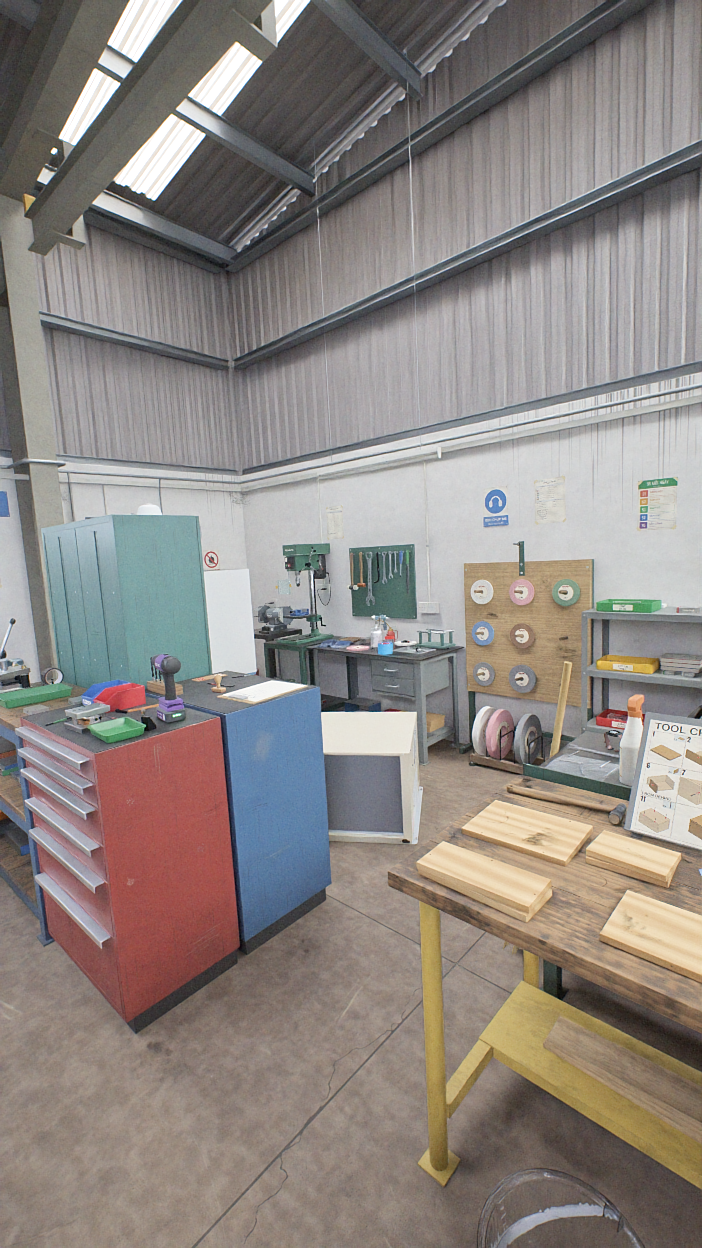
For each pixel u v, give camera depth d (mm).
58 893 2072
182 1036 1840
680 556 3243
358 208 4624
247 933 2183
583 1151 1428
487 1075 1647
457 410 4272
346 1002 1943
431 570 4437
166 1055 1773
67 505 4670
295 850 2353
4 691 2759
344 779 3004
